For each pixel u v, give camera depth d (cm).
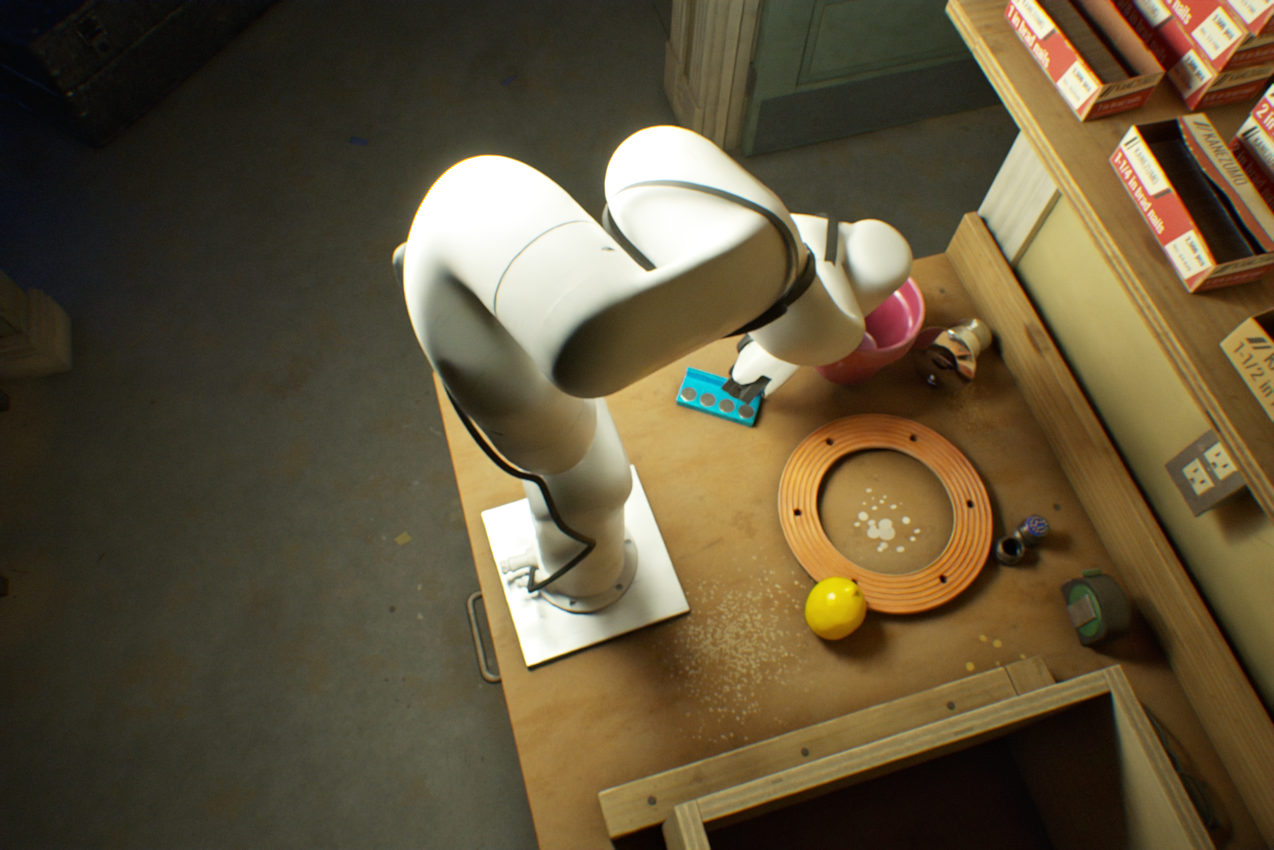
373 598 195.6
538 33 274.0
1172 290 70.0
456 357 60.4
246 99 258.8
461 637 192.3
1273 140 71.5
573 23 276.3
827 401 119.6
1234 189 69.5
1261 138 72.6
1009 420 119.1
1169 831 75.9
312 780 179.0
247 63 265.1
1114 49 79.8
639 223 60.4
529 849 174.6
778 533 111.2
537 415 64.9
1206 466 92.3
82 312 225.7
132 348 221.5
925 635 106.1
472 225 55.2
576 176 249.5
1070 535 112.2
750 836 96.0
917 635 106.1
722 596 107.5
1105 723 81.2
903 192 250.2
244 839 174.0
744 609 106.9
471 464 114.2
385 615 194.0
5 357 208.4
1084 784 87.1
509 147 253.5
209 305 227.6
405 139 253.8
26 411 213.1
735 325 59.6
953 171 254.1
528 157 252.1
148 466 207.8
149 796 176.9
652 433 116.8
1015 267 123.7
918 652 105.2
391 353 222.8
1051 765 92.3
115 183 244.0
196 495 204.9
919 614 107.2
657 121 259.4
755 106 236.6
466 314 59.7
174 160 248.1
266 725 183.4
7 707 183.5
